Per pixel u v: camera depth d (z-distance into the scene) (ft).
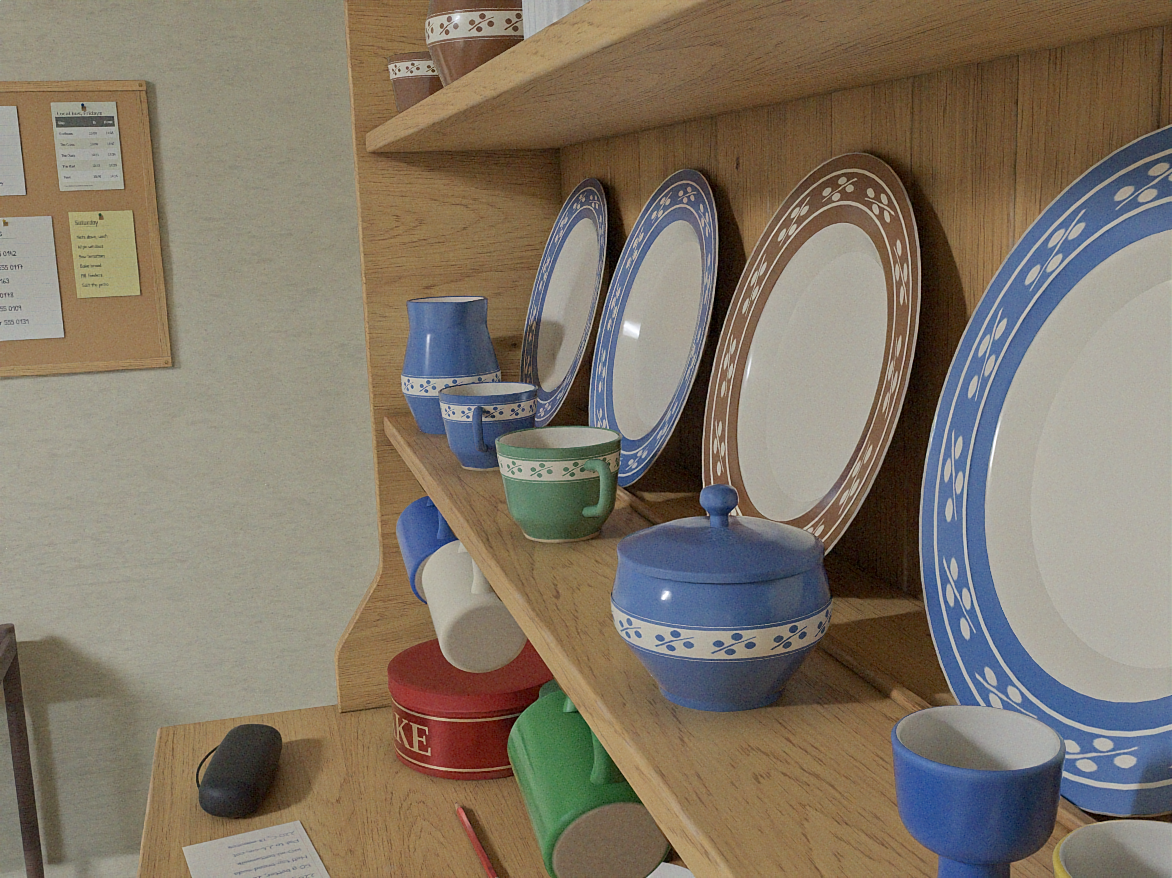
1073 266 1.726
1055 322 1.759
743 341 2.741
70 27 7.175
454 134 3.468
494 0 3.000
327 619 8.121
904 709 1.829
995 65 1.968
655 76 2.024
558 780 2.358
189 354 7.634
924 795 1.203
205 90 7.414
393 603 4.711
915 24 1.498
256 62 7.461
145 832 3.873
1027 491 1.794
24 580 7.601
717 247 2.949
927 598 1.871
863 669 1.943
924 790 1.202
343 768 4.265
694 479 3.370
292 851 3.717
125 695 7.869
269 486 7.887
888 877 1.383
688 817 1.535
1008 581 1.752
